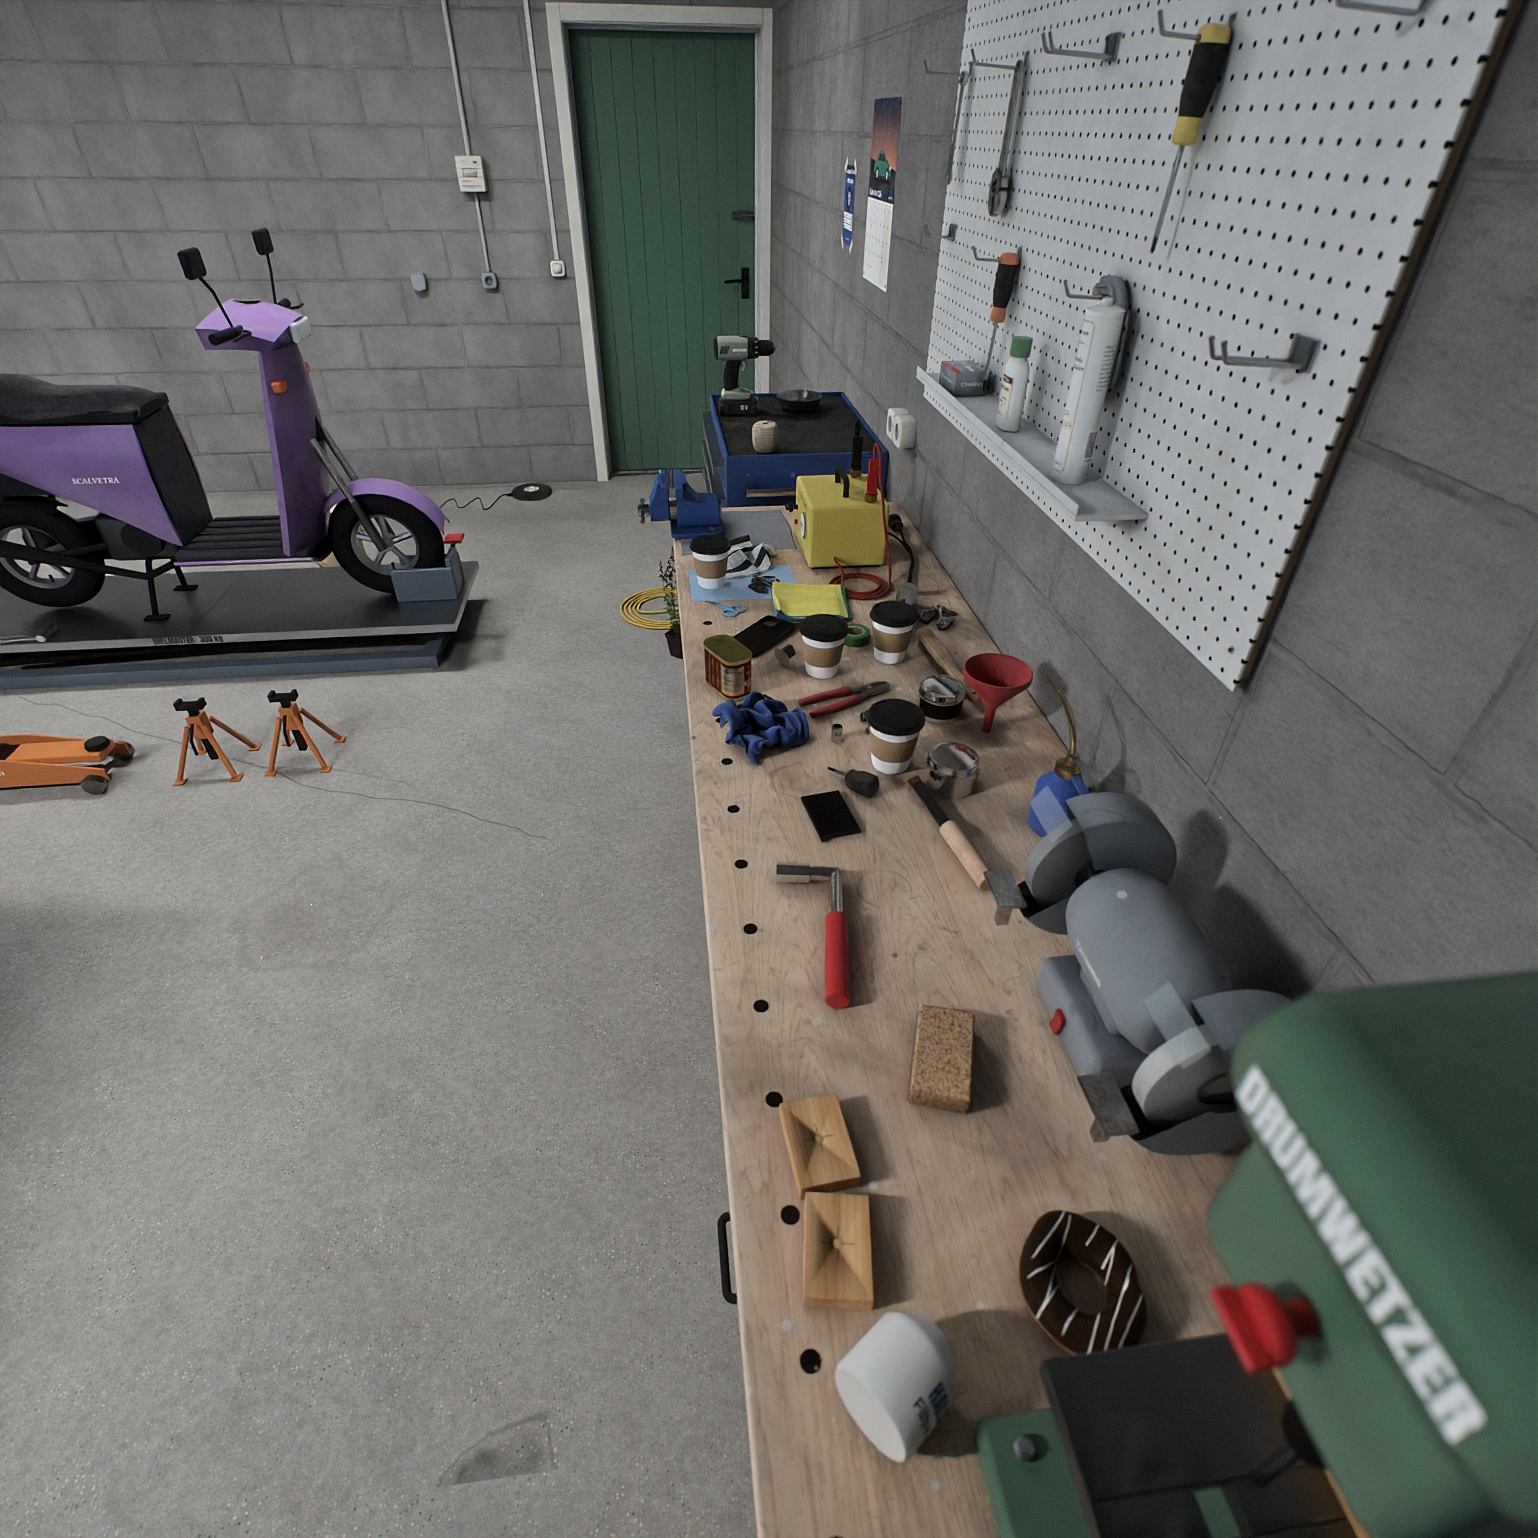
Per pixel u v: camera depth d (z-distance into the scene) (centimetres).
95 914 227.2
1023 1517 60.8
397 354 453.4
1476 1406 21.8
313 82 384.5
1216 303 93.5
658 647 345.9
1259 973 97.4
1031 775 135.3
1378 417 76.4
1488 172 65.0
